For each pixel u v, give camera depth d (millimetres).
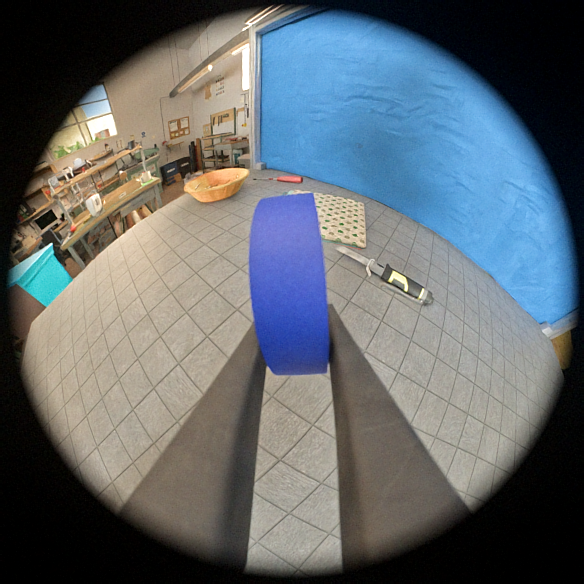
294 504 119
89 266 374
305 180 705
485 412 160
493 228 329
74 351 195
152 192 1141
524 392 152
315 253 60
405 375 239
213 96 2083
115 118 1378
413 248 445
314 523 96
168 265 370
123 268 365
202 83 1878
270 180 695
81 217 849
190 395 212
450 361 244
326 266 378
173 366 235
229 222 475
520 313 307
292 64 330
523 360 203
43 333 187
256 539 77
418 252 436
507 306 327
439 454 139
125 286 326
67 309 256
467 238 436
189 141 3315
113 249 425
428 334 283
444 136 280
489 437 125
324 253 402
